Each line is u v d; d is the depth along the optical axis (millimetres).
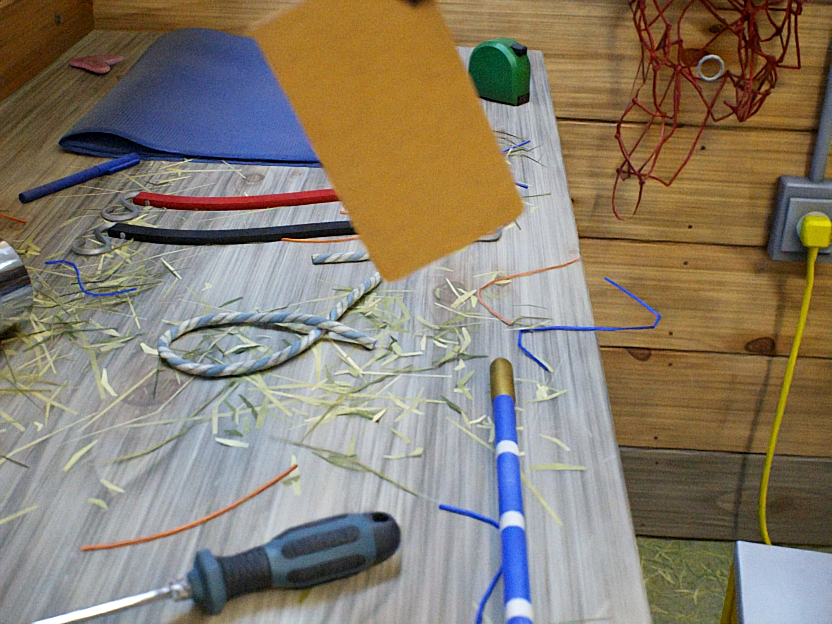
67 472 704
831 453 1987
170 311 899
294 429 755
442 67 437
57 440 734
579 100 1743
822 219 1731
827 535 2060
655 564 2021
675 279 1861
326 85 431
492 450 740
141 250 999
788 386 1855
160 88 1355
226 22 1719
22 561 628
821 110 1730
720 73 1649
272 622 593
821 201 1739
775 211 1787
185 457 722
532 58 1628
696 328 1897
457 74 440
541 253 1023
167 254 993
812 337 1893
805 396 1941
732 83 1720
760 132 1751
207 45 1546
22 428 743
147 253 994
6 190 1113
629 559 648
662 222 1820
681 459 2007
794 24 1625
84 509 672
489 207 465
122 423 754
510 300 937
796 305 1870
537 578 631
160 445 731
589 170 1790
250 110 1352
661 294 1874
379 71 433
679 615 1905
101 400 779
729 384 1939
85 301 909
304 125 436
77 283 930
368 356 846
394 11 425
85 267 964
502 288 956
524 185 1166
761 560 850
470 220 466
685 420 1973
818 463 1996
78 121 1244
